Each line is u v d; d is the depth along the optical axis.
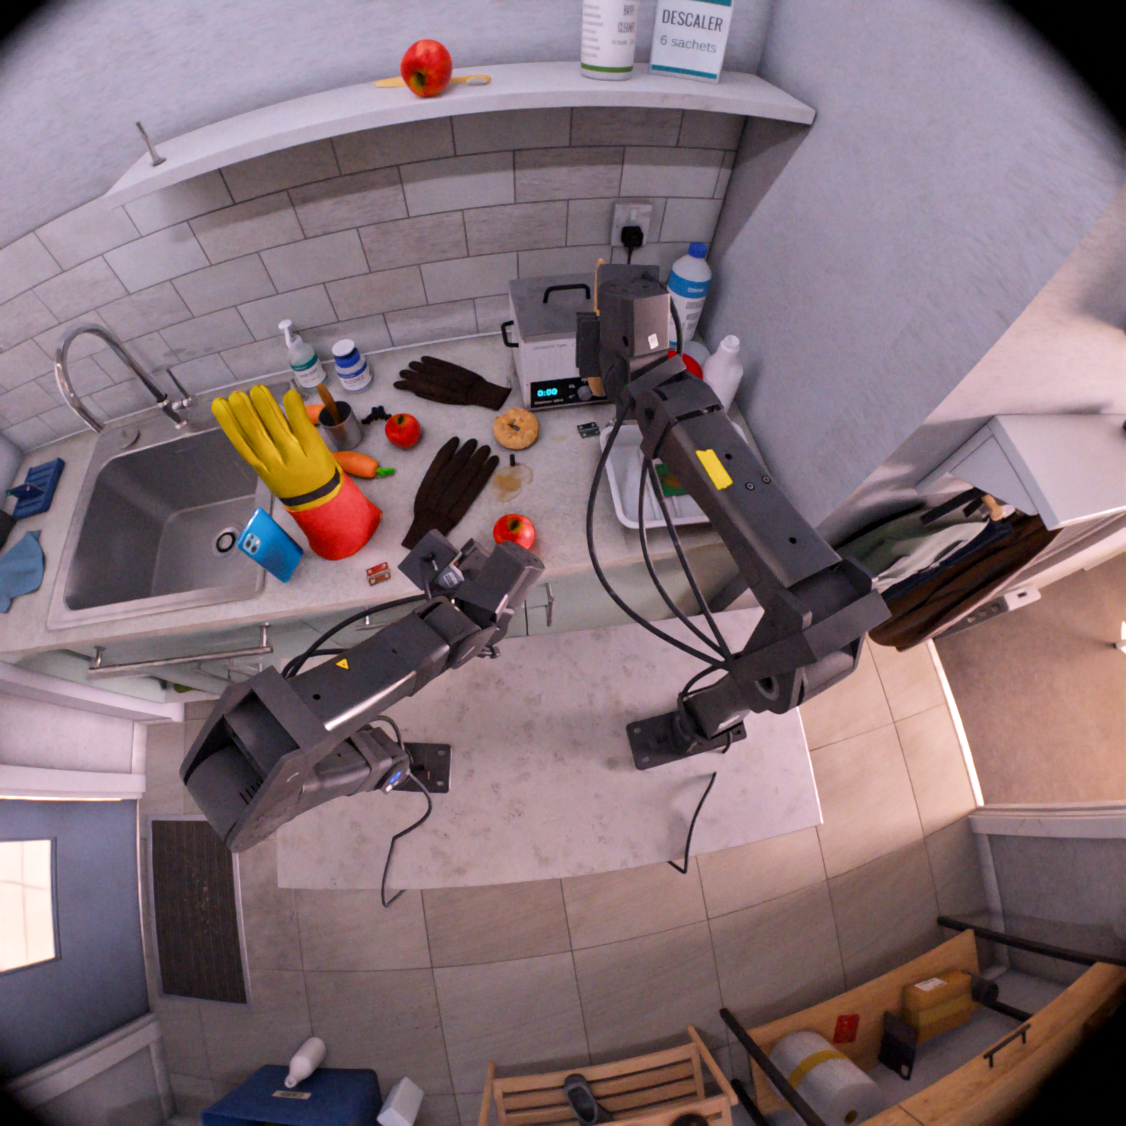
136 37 0.342
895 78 0.322
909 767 1.379
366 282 0.829
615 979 1.170
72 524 0.833
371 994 1.155
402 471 0.852
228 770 0.306
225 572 1.052
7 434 0.875
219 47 0.401
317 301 0.842
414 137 0.596
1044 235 0.249
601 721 0.698
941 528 0.634
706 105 0.459
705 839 0.619
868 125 0.390
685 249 0.855
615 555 0.771
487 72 0.491
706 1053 0.928
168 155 0.448
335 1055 1.059
